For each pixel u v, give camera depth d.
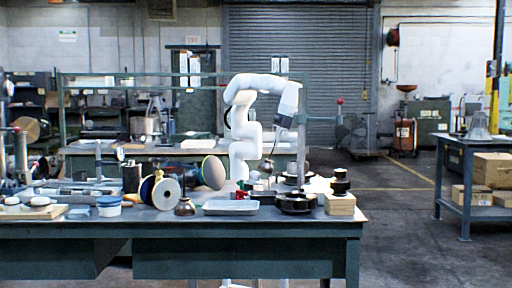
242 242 1.663
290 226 1.616
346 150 10.061
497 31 7.564
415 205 5.469
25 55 10.251
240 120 2.541
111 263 3.703
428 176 7.197
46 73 10.023
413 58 10.315
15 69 10.288
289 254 1.670
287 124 2.142
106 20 10.169
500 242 4.183
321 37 10.205
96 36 10.211
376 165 8.185
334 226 1.617
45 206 1.647
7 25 10.169
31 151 9.974
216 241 1.662
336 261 1.674
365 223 4.762
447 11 10.194
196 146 3.436
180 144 3.650
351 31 10.180
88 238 1.657
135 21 10.176
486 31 10.253
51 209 1.672
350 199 1.656
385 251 3.961
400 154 9.473
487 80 10.366
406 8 10.180
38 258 1.665
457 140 4.241
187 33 10.215
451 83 10.391
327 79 10.306
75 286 3.280
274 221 1.601
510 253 3.910
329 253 1.670
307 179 2.081
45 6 10.094
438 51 10.300
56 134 7.887
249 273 1.678
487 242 4.184
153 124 3.828
